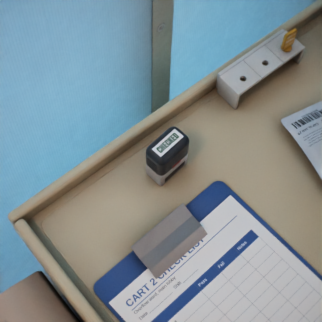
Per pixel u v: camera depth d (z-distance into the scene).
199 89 0.887
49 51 0.840
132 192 0.838
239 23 1.168
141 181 0.845
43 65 0.854
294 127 0.868
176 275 0.781
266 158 0.864
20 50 0.796
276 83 0.922
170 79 1.145
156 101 1.168
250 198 0.836
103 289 0.773
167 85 1.150
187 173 0.852
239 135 0.880
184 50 1.099
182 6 0.984
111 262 0.792
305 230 0.815
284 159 0.863
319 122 0.865
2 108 0.862
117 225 0.816
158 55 1.044
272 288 0.775
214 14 1.075
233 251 0.797
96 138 1.120
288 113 0.898
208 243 0.802
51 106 0.944
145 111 1.173
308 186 0.845
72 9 0.806
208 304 0.765
